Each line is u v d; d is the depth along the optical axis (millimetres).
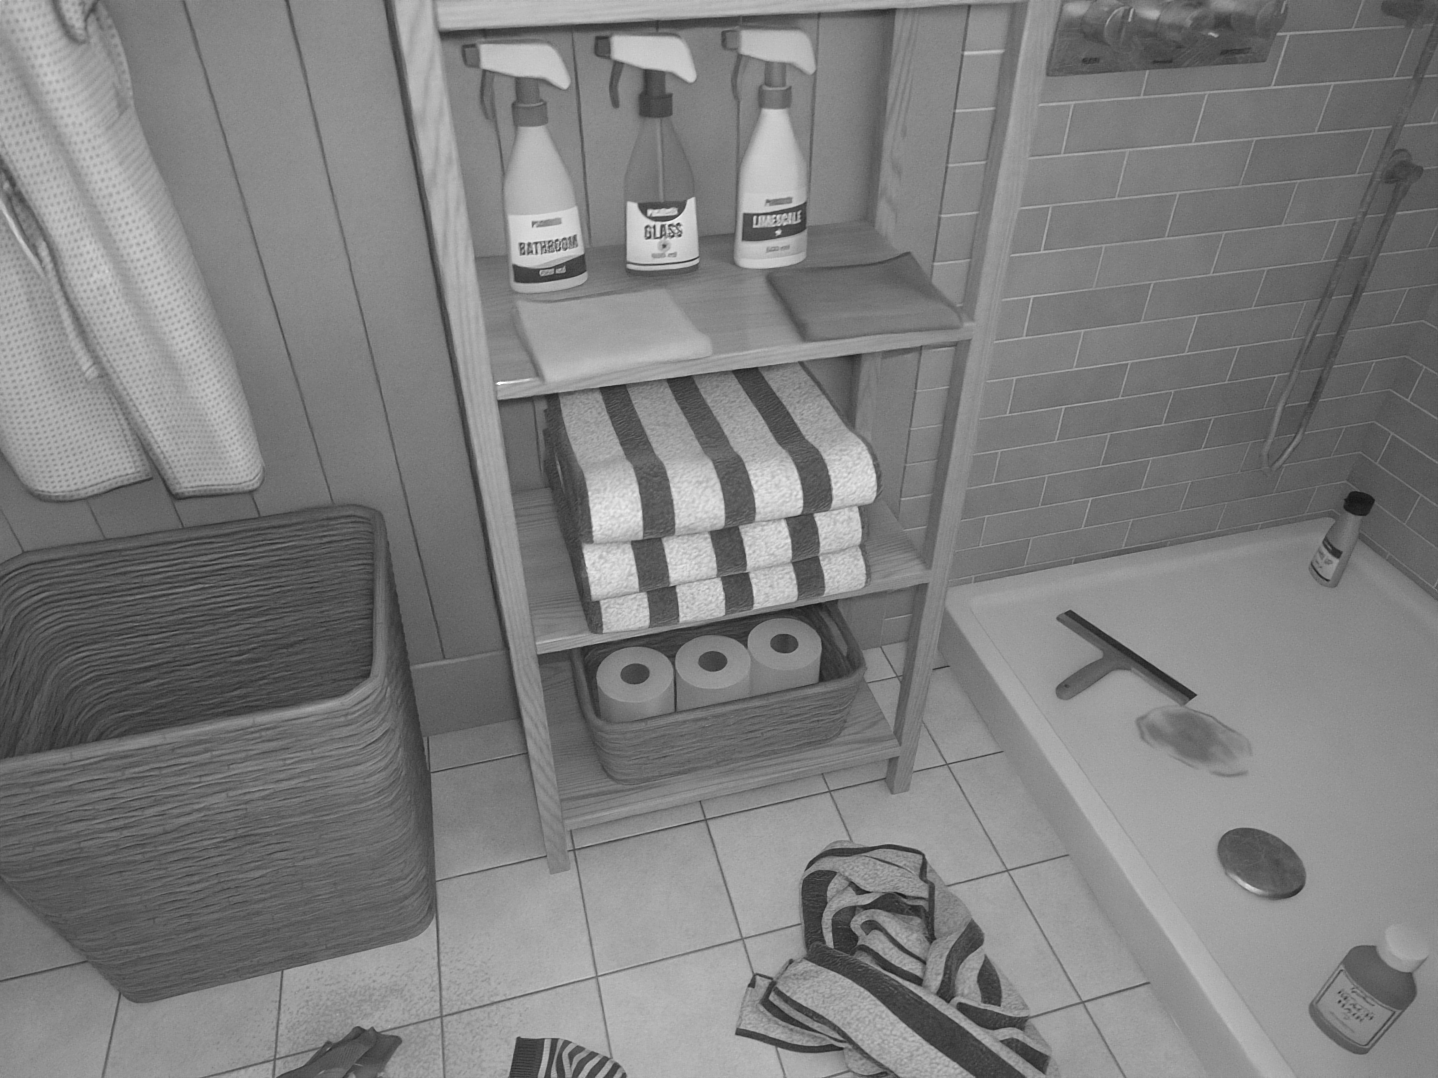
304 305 1152
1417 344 1677
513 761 1576
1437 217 1534
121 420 1122
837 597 1223
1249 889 1289
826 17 1117
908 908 1347
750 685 1495
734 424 1177
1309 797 1415
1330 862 1331
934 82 1195
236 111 1016
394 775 1129
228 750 1015
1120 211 1372
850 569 1180
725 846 1454
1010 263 1374
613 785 1393
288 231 1099
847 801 1518
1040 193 1321
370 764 1088
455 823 1483
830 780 1550
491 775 1554
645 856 1440
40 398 1050
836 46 1139
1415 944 1035
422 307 1191
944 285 1367
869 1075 1175
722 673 1422
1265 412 1692
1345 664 1625
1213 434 1690
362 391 1234
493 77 956
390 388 1242
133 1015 1253
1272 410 1694
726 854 1443
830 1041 1213
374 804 1135
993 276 1010
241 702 1396
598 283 1106
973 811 1505
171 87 989
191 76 988
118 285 992
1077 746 1484
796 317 1018
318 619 1358
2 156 913
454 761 1576
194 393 1061
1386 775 1446
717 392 1236
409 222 1128
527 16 752
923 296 1059
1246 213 1432
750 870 1422
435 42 750
